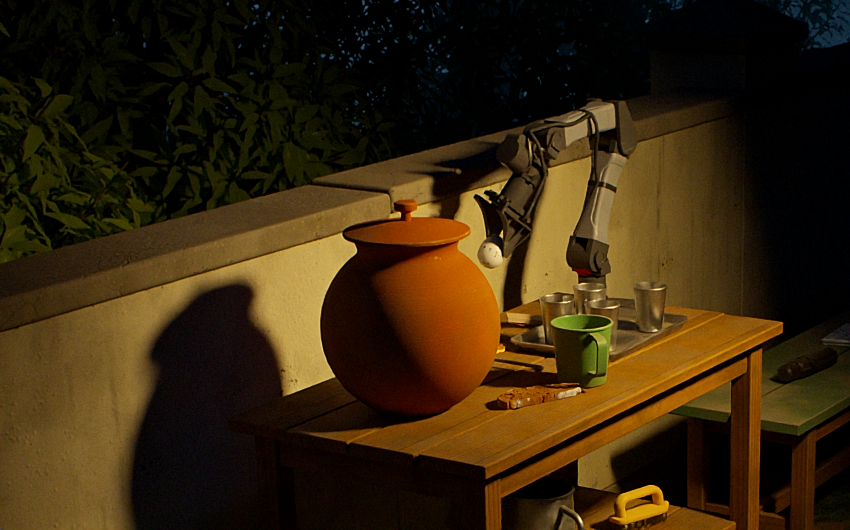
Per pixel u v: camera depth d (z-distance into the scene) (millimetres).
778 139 5586
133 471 3613
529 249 4602
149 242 3668
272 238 3803
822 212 5918
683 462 5417
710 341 4130
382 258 3544
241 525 3895
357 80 6877
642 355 4034
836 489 5554
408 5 7165
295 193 4105
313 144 6277
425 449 3475
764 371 5080
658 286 4209
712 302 5417
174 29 6202
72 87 6180
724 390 4923
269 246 3799
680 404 4020
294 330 3934
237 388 3818
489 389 3817
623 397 3755
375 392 3578
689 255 5262
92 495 3535
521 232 4185
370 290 3525
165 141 6334
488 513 3463
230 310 3764
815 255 5926
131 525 3632
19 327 3325
